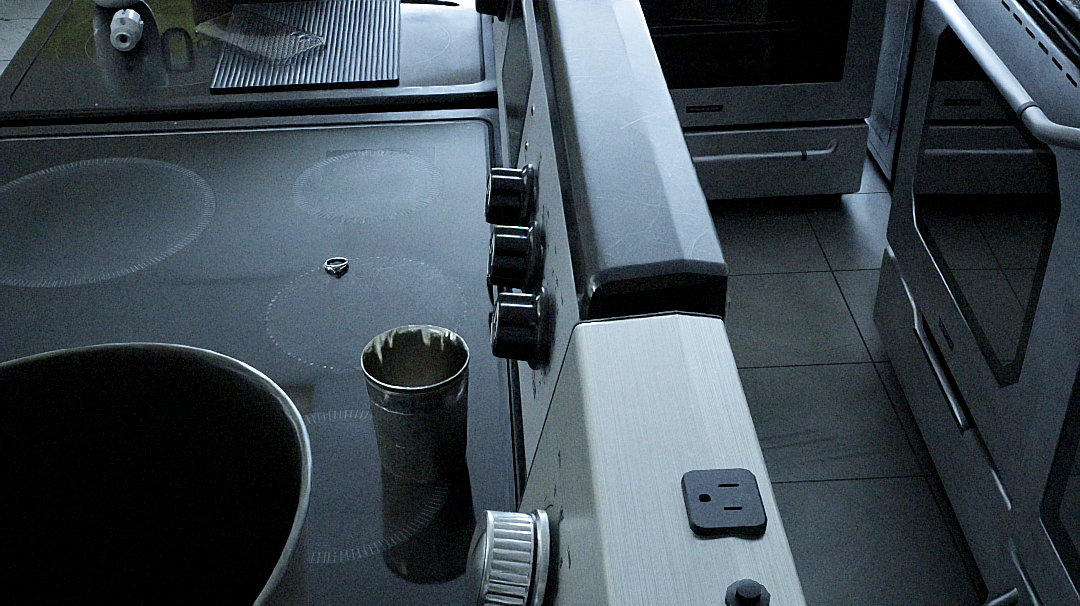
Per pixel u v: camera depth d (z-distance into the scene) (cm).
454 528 85.2
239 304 107.7
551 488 58.9
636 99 76.4
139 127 135.3
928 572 204.9
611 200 67.0
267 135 133.6
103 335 104.3
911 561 206.9
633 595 45.7
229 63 148.0
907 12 286.0
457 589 80.8
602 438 52.9
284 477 50.0
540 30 90.8
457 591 80.6
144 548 56.3
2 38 394.3
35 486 53.7
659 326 59.0
